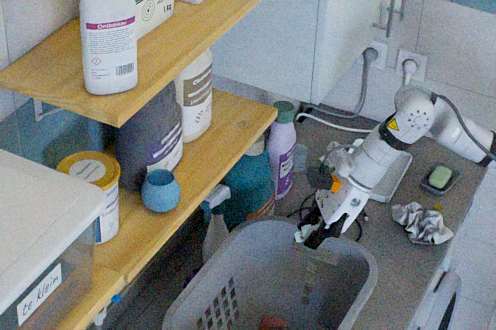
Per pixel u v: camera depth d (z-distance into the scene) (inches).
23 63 57.05
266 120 75.35
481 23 95.26
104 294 55.24
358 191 69.03
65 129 65.34
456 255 108.36
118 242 63.01
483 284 114.03
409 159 102.02
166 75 56.76
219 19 62.43
